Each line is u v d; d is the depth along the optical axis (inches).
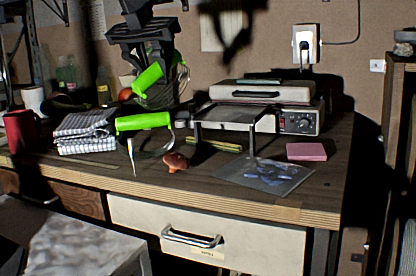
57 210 30.20
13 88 56.86
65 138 29.99
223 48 43.28
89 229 25.25
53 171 28.05
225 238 22.46
